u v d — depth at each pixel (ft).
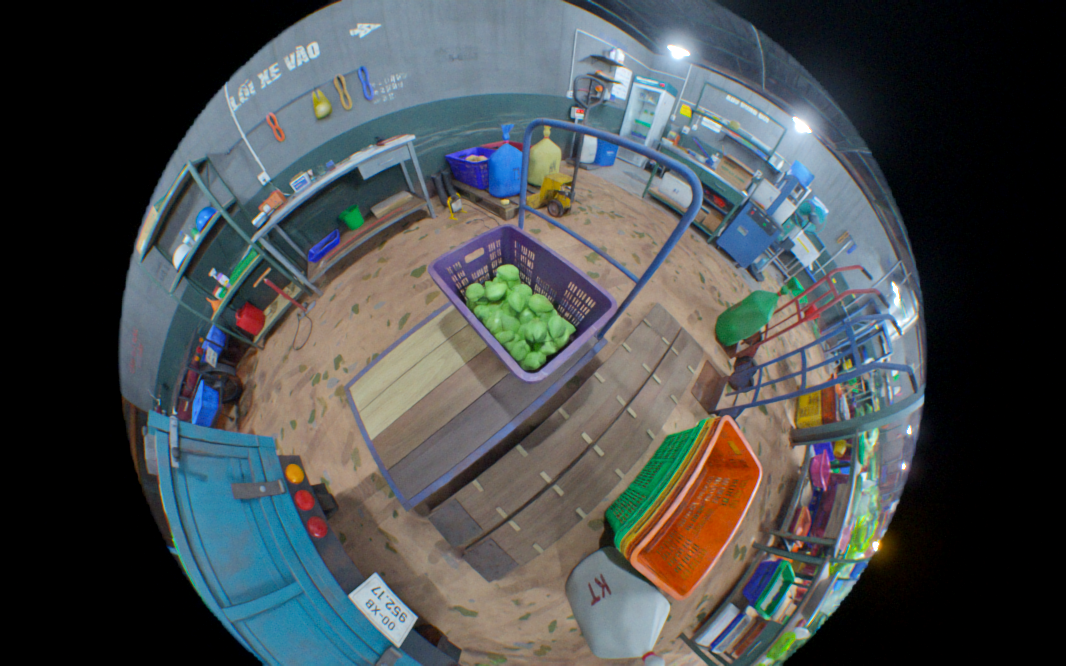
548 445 2.898
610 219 5.457
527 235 2.288
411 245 4.839
